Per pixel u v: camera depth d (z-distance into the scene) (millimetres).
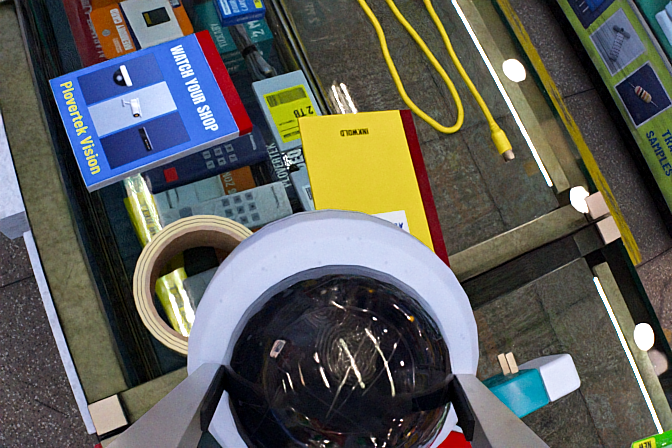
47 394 1193
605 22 1693
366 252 193
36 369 1202
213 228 391
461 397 175
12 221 422
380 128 498
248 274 191
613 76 1743
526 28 1862
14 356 1197
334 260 191
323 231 194
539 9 1907
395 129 501
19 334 1213
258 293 190
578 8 1772
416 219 481
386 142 495
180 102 450
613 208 1734
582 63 1882
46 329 1233
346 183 474
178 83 454
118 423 381
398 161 493
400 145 498
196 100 454
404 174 490
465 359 203
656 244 1742
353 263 192
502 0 1872
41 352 1216
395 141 498
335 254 192
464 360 203
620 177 1780
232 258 200
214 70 465
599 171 1762
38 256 407
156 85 449
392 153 493
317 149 477
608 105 1841
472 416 163
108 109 433
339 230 195
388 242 196
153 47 458
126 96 440
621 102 1750
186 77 457
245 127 457
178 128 443
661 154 1671
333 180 472
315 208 464
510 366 433
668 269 1727
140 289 367
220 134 450
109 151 424
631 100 1710
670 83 1554
